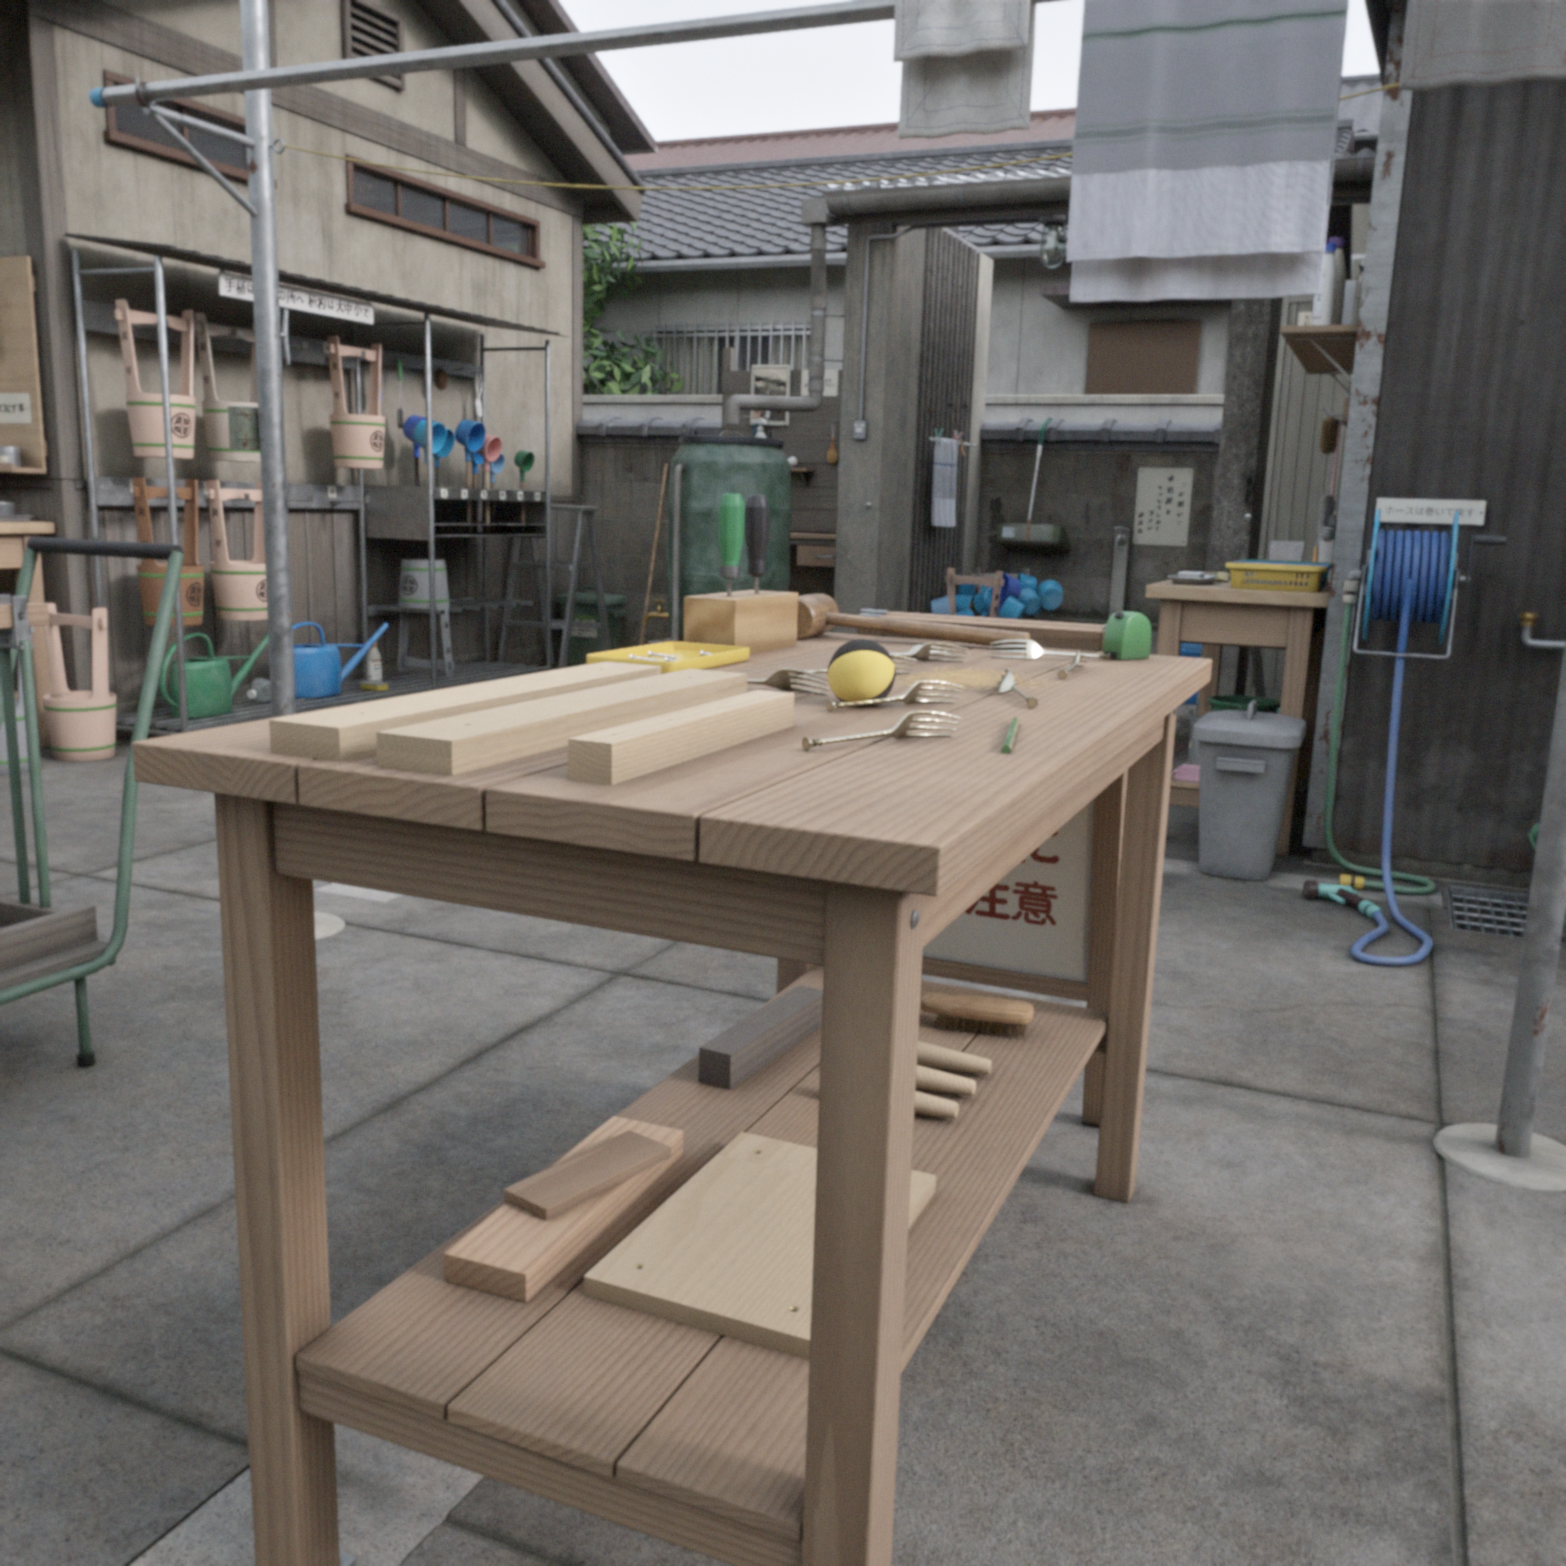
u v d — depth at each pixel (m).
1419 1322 1.680
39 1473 1.350
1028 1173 2.027
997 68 1.924
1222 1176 2.037
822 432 7.152
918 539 6.267
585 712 1.078
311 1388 1.128
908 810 0.870
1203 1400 1.519
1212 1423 1.480
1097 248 1.872
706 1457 1.017
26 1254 1.731
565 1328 1.169
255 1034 1.074
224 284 4.894
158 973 2.739
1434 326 3.575
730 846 0.834
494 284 7.009
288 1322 1.116
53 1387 1.479
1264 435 5.434
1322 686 3.812
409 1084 2.263
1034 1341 1.617
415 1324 1.168
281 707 2.930
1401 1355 1.612
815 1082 1.684
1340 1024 2.668
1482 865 3.735
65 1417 1.432
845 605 5.821
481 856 0.968
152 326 4.944
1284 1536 1.319
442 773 0.935
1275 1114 2.255
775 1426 1.054
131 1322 1.598
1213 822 3.699
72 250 4.775
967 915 2.152
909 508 6.028
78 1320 1.598
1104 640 1.812
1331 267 3.716
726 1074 1.652
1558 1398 1.542
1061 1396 1.518
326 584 6.140
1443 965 3.045
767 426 7.266
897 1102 0.876
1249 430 5.286
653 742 0.964
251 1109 1.089
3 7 4.612
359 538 6.251
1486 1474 1.415
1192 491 6.622
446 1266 1.229
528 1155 2.033
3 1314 1.605
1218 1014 2.700
